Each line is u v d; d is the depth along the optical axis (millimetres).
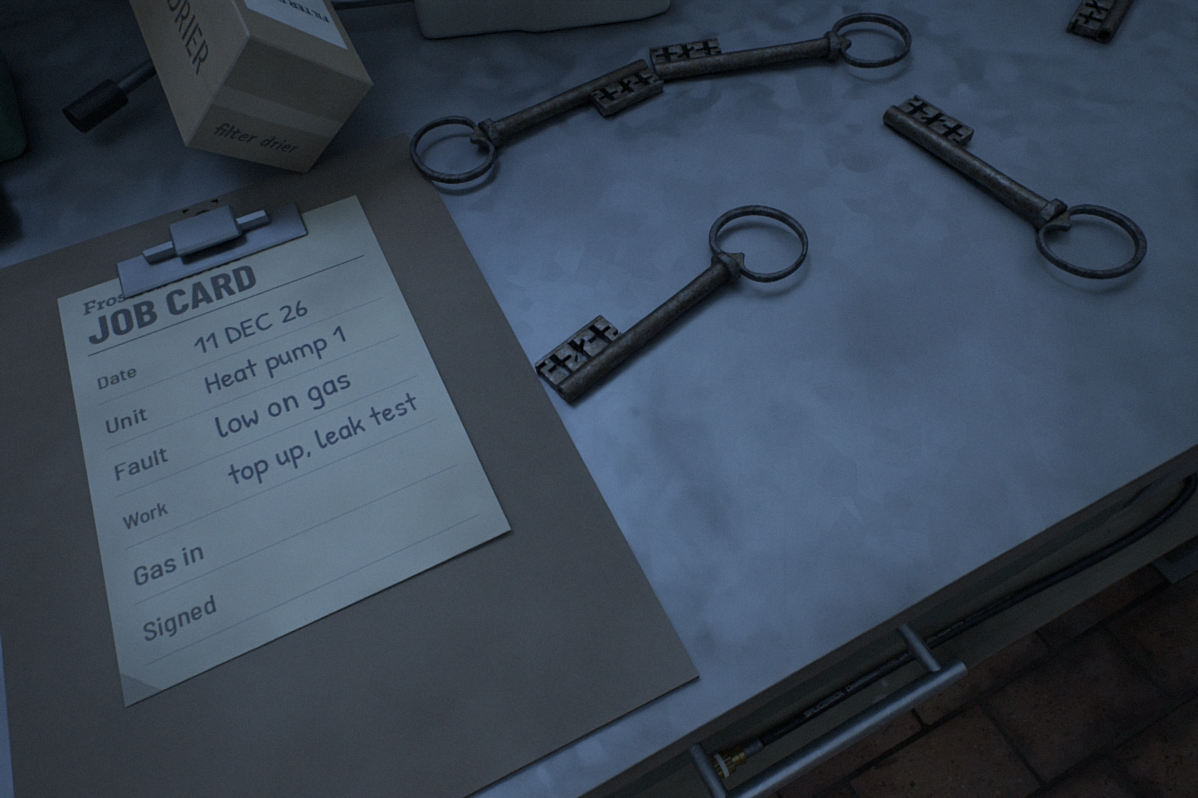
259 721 302
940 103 464
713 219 427
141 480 357
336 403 373
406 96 490
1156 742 1082
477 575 327
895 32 499
